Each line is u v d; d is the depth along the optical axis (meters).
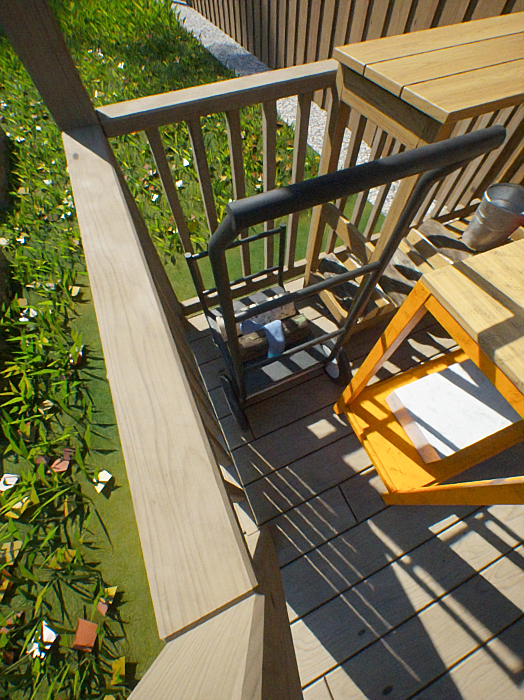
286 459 1.147
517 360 0.425
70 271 1.615
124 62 3.329
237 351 0.690
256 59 3.348
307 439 1.184
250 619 0.188
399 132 0.673
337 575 0.959
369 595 0.931
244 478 1.116
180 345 0.894
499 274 0.510
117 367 0.345
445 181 1.839
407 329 0.631
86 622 0.902
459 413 0.971
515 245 0.545
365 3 1.883
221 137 2.384
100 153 0.595
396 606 0.915
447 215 1.644
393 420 1.065
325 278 1.433
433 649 0.863
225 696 0.117
